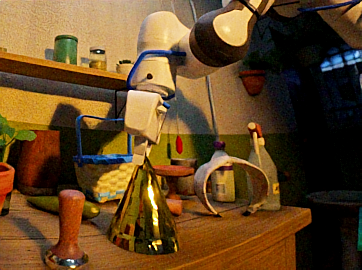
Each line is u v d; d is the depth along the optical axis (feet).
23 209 1.352
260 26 5.246
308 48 3.623
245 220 1.063
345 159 4.246
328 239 3.303
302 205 3.247
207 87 3.585
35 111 2.548
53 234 1.009
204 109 3.362
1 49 2.186
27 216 1.234
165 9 4.033
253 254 0.781
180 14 4.131
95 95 2.865
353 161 4.027
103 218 1.279
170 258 0.752
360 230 0.746
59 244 0.765
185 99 3.314
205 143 3.095
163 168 1.726
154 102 1.040
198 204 1.511
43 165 1.776
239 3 1.161
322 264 2.829
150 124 1.046
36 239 0.935
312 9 1.320
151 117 1.007
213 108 3.331
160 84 1.231
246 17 1.105
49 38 3.001
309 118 4.847
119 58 3.226
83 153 2.507
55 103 2.660
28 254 0.786
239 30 1.028
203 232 0.982
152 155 2.752
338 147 4.532
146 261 0.744
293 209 1.084
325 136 4.701
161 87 1.261
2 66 2.357
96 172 1.660
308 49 3.623
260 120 3.749
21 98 2.562
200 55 1.141
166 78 1.245
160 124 1.417
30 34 2.938
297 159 3.721
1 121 1.356
